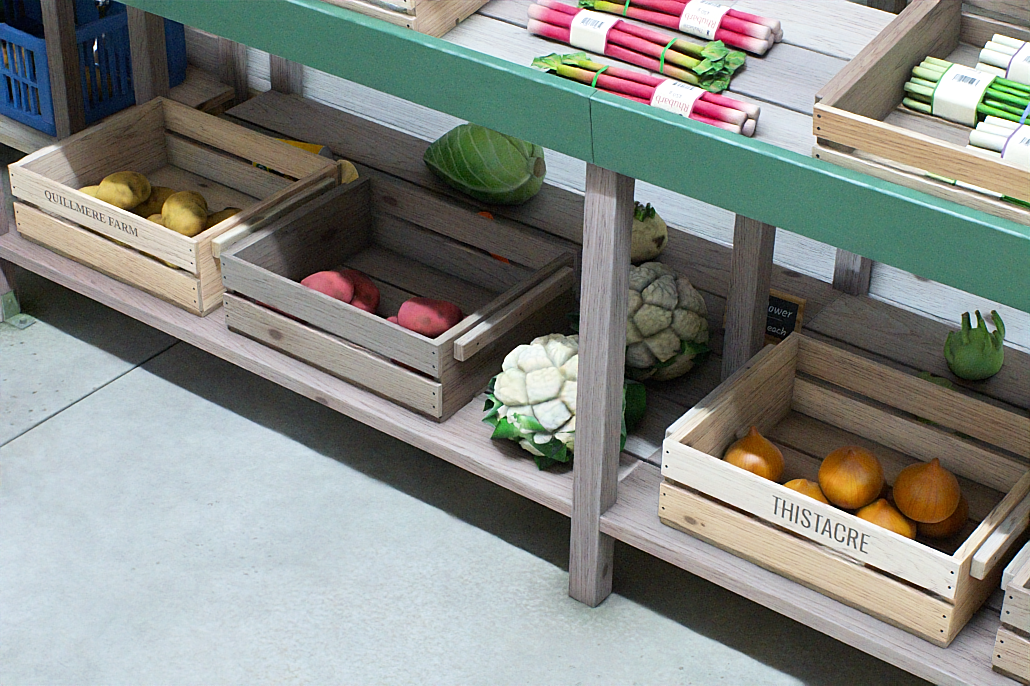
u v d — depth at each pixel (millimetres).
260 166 2887
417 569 2375
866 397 2469
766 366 2309
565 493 2282
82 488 2505
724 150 1869
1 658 2223
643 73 2033
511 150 2816
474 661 2233
